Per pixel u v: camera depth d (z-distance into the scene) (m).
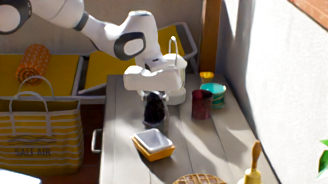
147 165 1.424
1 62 2.700
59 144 2.175
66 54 2.828
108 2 2.788
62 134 2.154
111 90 1.906
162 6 2.829
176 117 1.710
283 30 1.408
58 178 2.237
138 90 1.581
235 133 1.620
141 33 1.413
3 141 2.154
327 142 0.756
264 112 1.597
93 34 1.451
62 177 2.245
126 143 1.534
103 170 1.398
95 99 2.321
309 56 1.216
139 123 1.659
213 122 1.692
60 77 2.541
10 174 1.500
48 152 2.186
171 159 1.459
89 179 2.237
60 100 2.222
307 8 1.180
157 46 1.479
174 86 1.521
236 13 1.979
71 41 2.874
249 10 1.778
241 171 1.415
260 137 1.646
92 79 2.444
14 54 2.796
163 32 2.728
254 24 1.712
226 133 1.618
